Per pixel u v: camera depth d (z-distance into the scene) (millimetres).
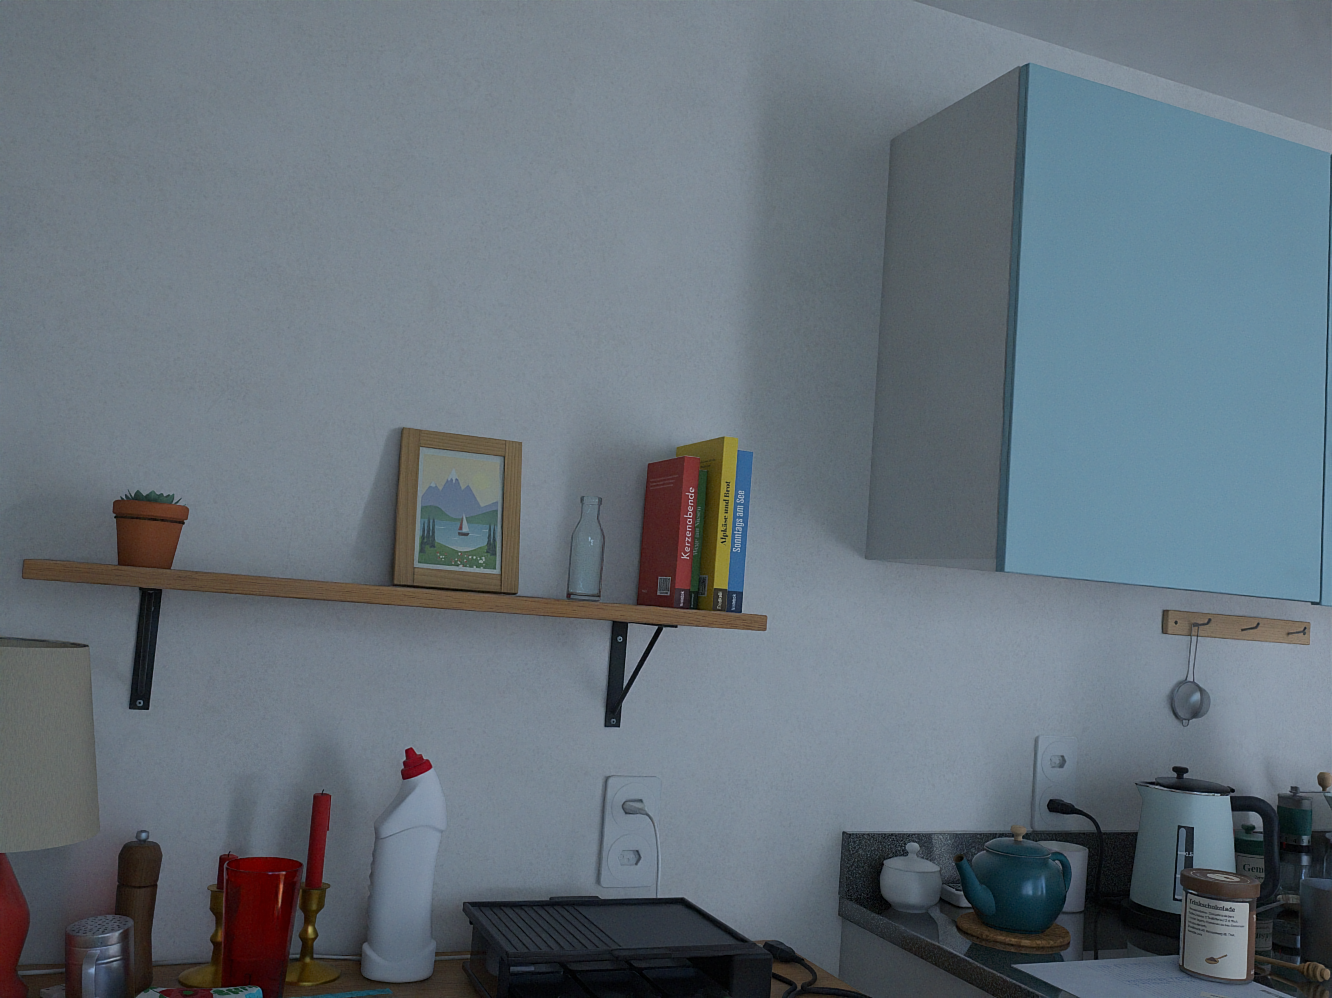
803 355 1923
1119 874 2085
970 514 1701
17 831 1217
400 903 1503
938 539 1766
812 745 1893
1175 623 2168
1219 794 1820
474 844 1683
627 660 1783
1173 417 1750
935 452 1796
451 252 1715
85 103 1543
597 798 1754
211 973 1438
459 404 1708
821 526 1919
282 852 1586
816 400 1928
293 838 1592
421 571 1616
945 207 1838
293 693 1602
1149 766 2148
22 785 1228
